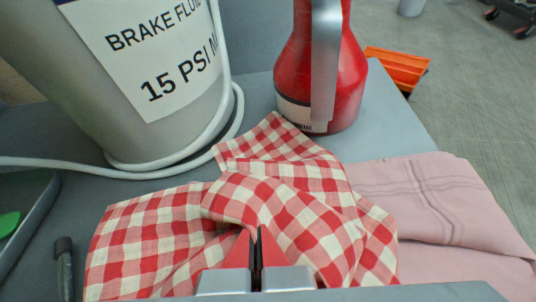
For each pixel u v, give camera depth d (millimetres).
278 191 129
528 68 1542
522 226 934
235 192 123
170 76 159
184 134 194
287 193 129
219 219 116
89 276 131
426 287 59
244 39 399
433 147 193
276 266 77
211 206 119
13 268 173
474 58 1691
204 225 147
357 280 118
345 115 201
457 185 159
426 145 195
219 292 67
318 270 96
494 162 1133
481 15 2087
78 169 220
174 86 165
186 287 112
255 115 251
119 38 129
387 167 170
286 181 146
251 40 404
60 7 110
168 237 145
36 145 268
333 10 121
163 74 155
